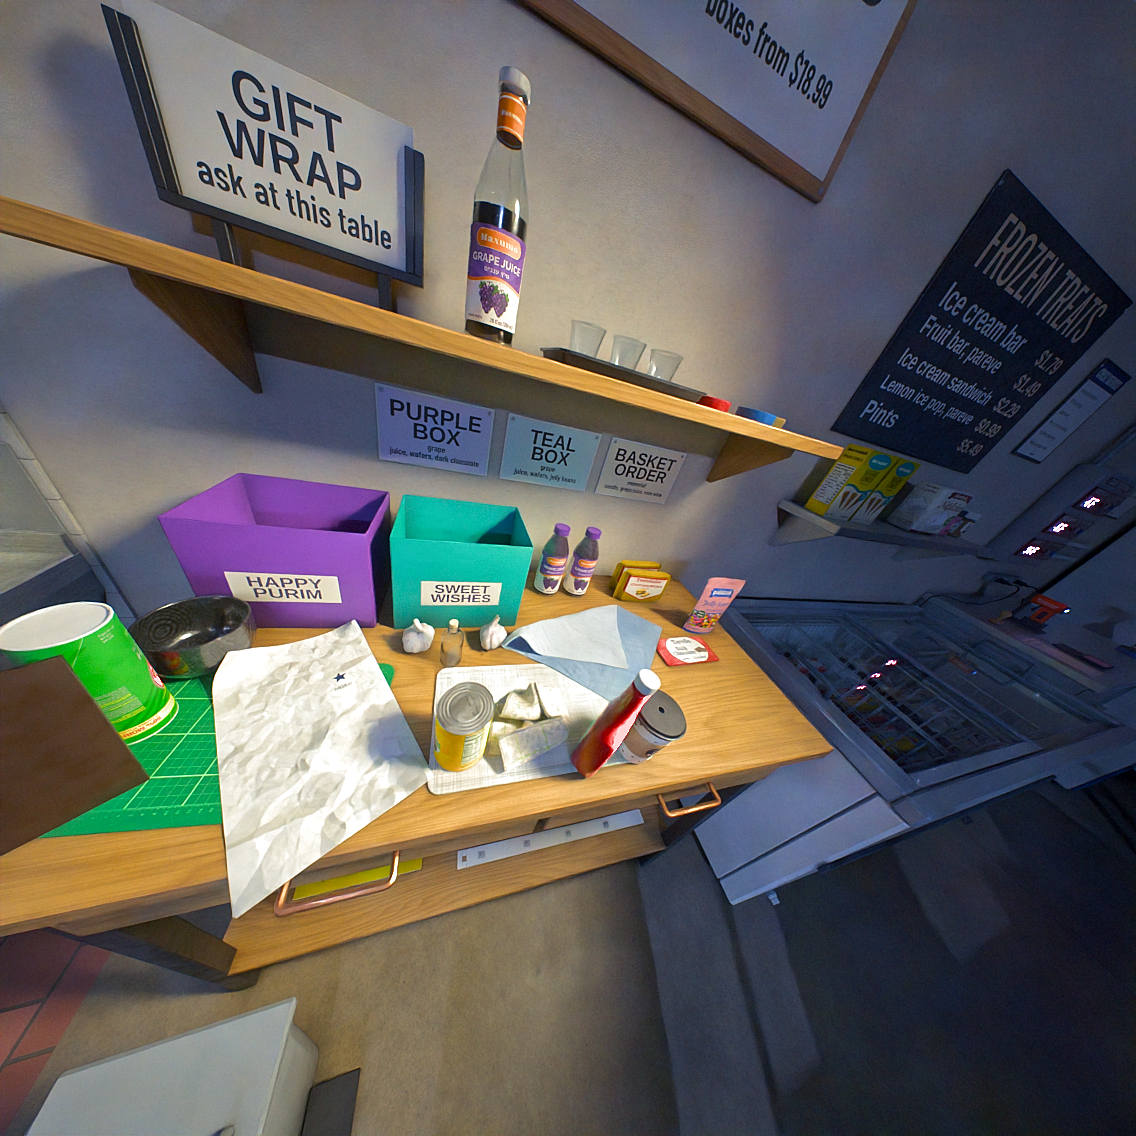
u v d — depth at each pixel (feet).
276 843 1.094
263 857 1.062
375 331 1.210
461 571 1.884
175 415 1.791
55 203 1.318
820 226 2.006
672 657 2.361
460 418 2.133
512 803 1.367
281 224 1.386
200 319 1.360
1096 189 2.276
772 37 1.493
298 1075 1.763
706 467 2.855
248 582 1.610
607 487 2.712
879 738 3.303
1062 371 3.180
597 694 1.944
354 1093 2.065
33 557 1.918
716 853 3.480
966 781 2.328
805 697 2.729
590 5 1.327
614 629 2.518
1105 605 5.862
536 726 1.554
